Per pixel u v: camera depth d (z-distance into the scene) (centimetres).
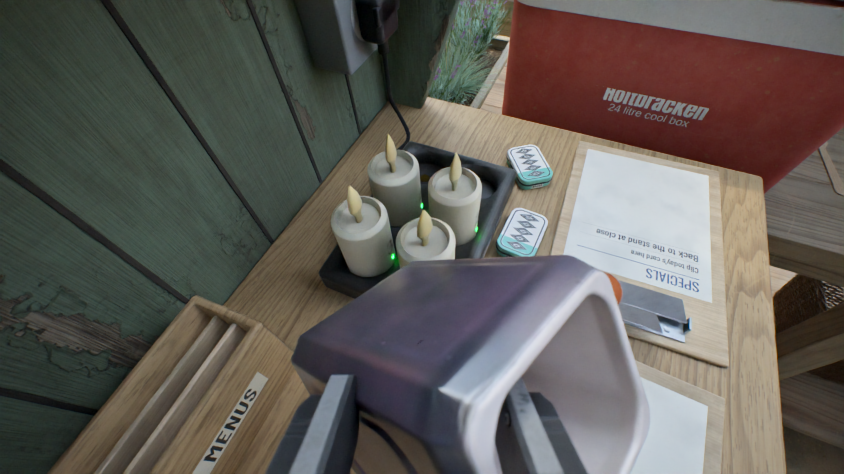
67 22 19.0
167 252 28.5
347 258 31.9
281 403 30.3
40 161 19.7
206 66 26.6
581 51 46.2
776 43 37.7
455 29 141.1
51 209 20.9
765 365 30.8
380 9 32.1
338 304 35.1
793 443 104.9
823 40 36.1
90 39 20.0
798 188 56.8
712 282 34.6
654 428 27.9
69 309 23.4
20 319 21.2
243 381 25.2
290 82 34.7
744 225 38.8
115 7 20.6
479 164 40.9
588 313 13.1
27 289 21.0
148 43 22.7
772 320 33.0
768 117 43.5
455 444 7.8
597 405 14.1
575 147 46.3
